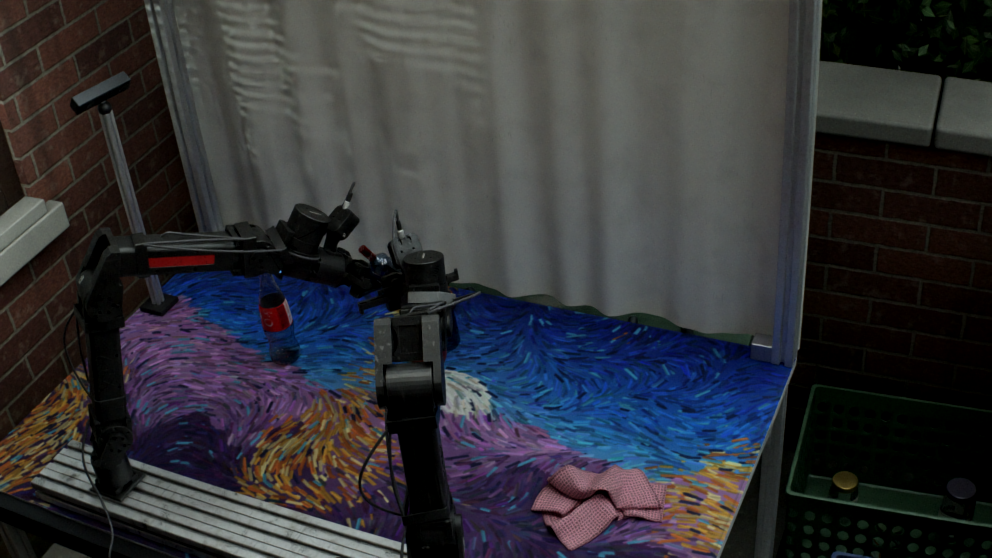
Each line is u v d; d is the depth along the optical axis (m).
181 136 2.501
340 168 2.456
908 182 2.614
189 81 2.452
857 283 2.811
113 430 1.913
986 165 2.518
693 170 2.102
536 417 2.130
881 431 3.027
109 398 1.886
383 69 2.250
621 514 1.920
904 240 2.699
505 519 1.934
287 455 2.095
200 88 2.493
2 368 2.811
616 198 2.205
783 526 2.953
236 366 2.311
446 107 2.254
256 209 2.634
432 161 2.330
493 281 2.447
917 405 2.848
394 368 1.558
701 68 1.985
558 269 2.358
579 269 2.341
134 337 2.412
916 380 2.899
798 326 2.164
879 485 3.025
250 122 2.473
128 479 1.979
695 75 1.996
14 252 2.733
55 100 2.843
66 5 2.818
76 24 2.864
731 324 2.269
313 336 2.372
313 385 2.248
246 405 2.214
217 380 2.280
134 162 3.172
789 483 2.660
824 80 2.700
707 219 2.144
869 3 2.841
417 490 1.649
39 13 2.736
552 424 2.112
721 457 2.011
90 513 1.982
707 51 1.963
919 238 2.681
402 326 1.585
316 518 1.908
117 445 1.920
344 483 2.028
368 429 2.136
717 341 2.265
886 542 2.626
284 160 2.506
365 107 2.339
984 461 2.869
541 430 2.102
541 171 2.259
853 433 2.961
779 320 2.137
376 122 2.352
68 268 2.989
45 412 2.234
